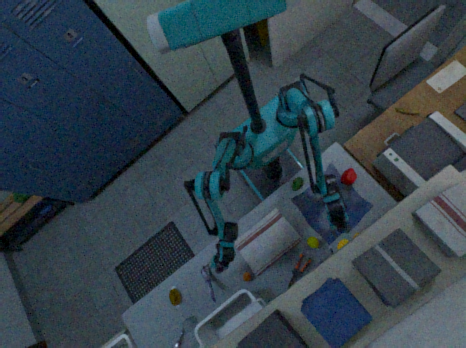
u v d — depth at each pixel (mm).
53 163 2062
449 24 2261
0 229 2537
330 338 746
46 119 1733
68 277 2754
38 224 2816
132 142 2464
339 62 2450
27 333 2592
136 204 2712
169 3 1625
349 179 1317
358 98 2340
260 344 786
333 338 744
